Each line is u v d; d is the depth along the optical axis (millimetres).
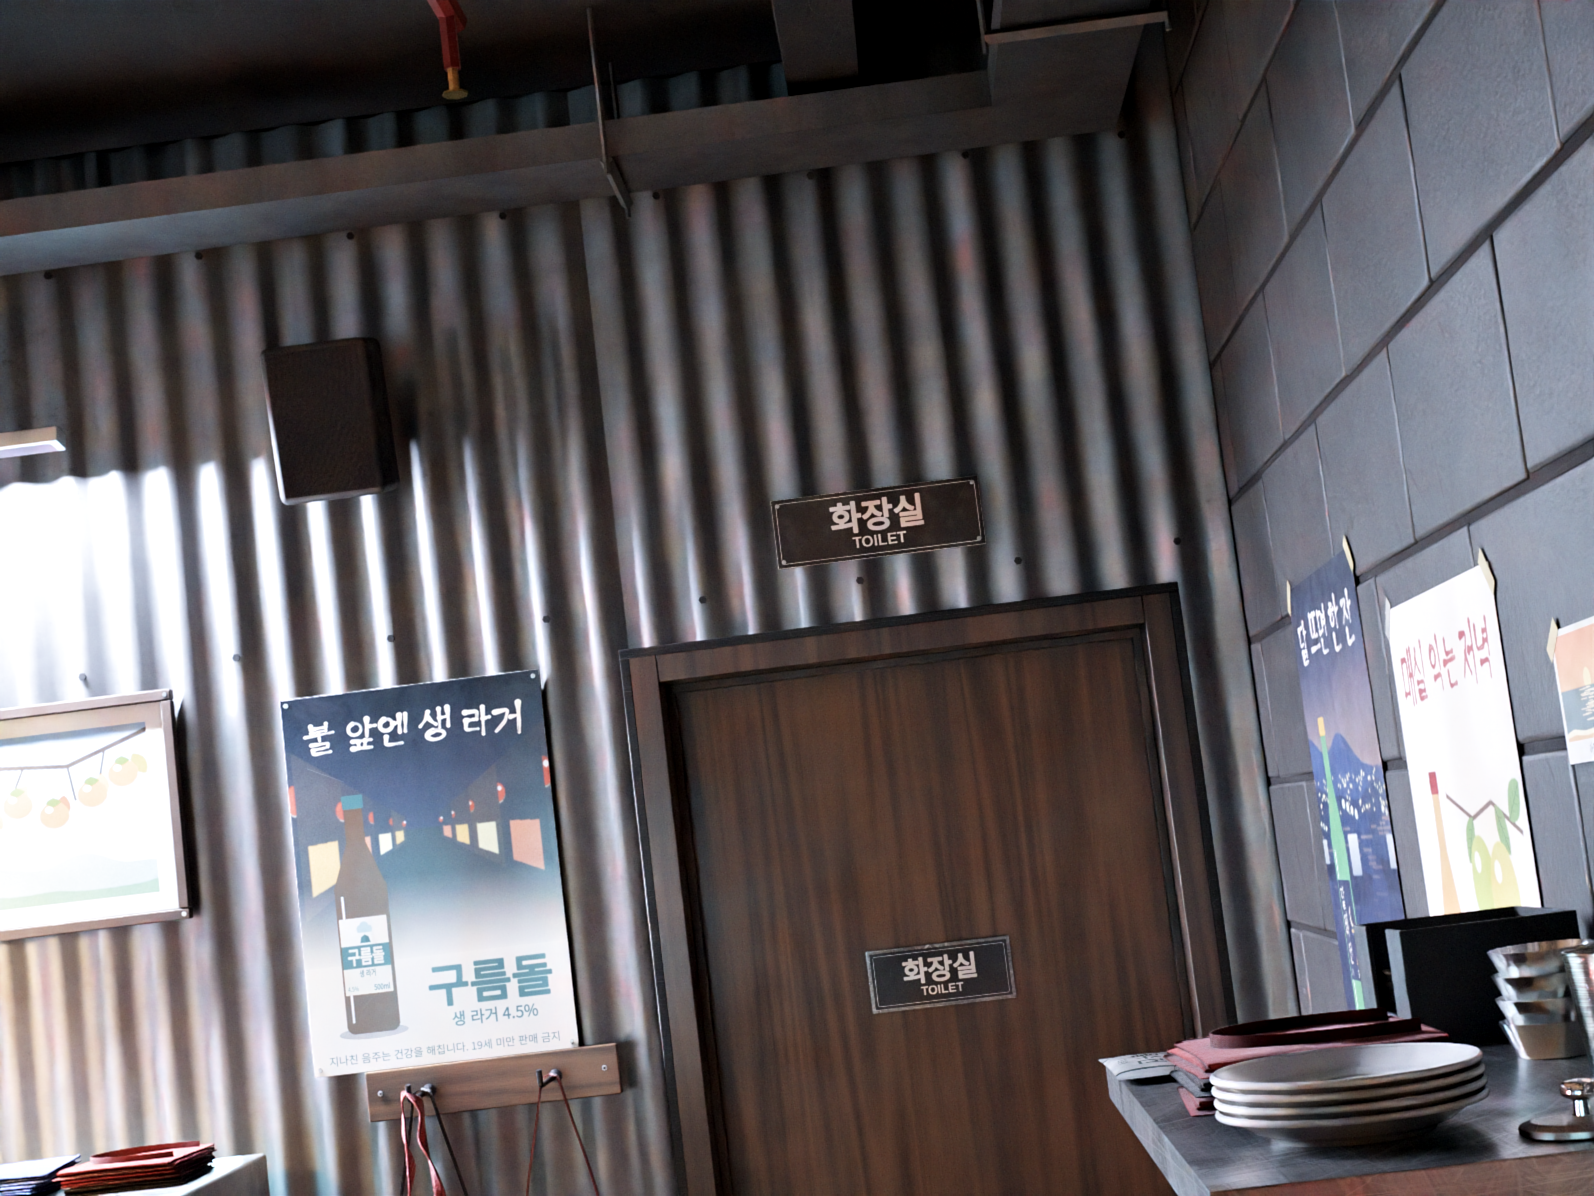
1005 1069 3304
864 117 3055
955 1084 3306
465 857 3260
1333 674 2618
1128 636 3329
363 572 3330
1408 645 2214
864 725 3364
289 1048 3262
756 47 3294
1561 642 1702
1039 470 3291
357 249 3366
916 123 3083
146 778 3293
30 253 3193
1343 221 2281
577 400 3324
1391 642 2289
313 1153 3251
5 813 3299
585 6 3060
